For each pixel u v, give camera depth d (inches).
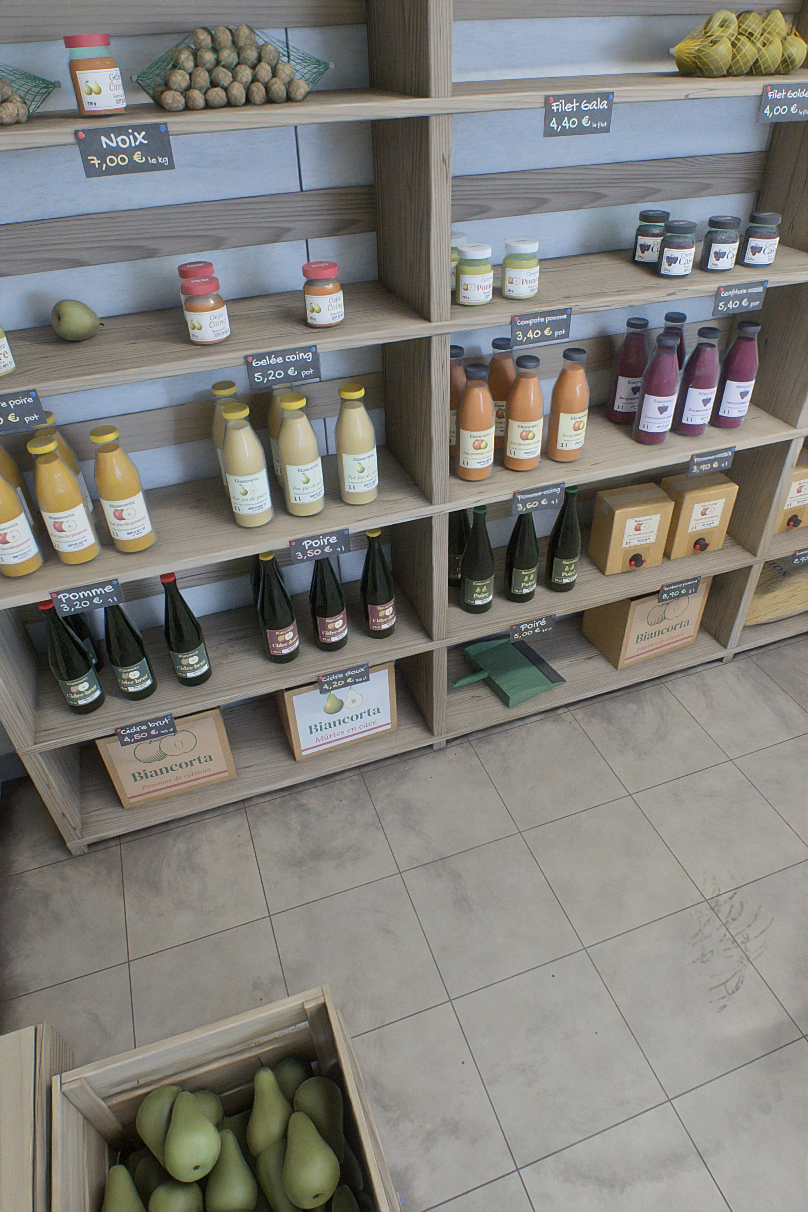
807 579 95.62
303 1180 30.71
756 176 70.46
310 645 74.77
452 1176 53.33
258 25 51.16
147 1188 33.74
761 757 82.47
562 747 84.59
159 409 64.66
